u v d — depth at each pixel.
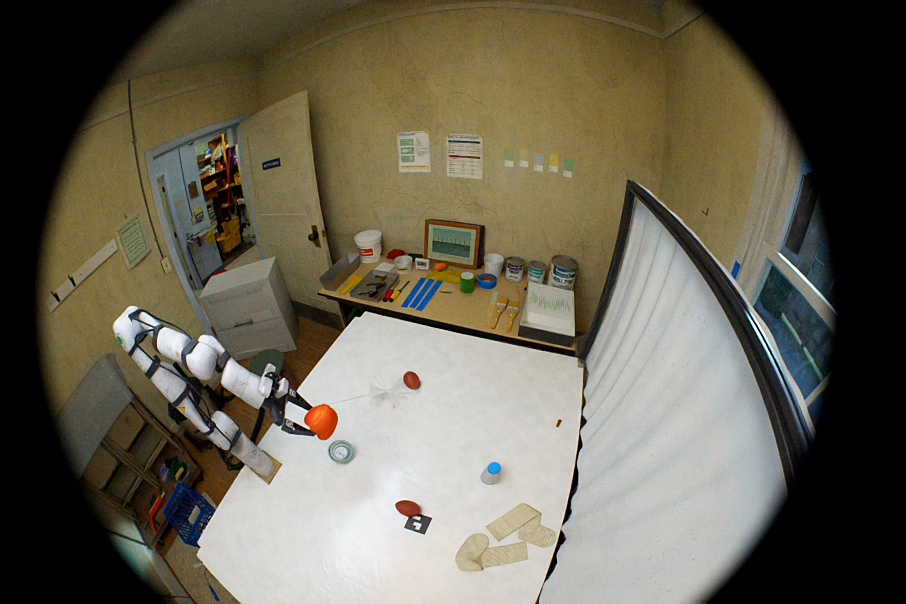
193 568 0.544
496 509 0.693
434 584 0.483
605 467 0.563
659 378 0.432
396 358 1.232
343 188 1.906
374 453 0.877
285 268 2.293
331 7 0.839
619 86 0.840
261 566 0.434
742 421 0.138
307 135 1.420
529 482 0.757
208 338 0.460
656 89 0.724
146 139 0.741
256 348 2.187
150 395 1.159
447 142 1.467
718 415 0.198
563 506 0.659
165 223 1.186
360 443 0.906
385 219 1.951
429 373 1.163
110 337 0.804
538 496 0.709
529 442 0.883
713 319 0.269
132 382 0.989
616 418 0.599
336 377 1.147
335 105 1.489
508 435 0.916
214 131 1.322
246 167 1.764
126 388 0.857
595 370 0.943
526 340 1.326
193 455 1.311
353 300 1.620
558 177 1.356
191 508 0.936
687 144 0.664
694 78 0.404
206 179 3.956
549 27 0.765
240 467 1.340
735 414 0.156
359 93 1.394
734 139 0.323
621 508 0.354
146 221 1.010
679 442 0.283
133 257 0.956
